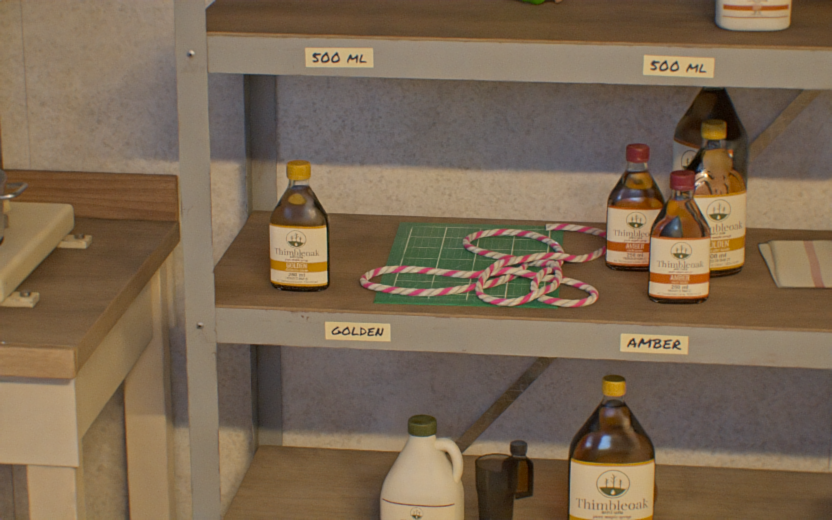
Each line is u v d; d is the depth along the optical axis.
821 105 2.970
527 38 2.551
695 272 2.683
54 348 2.602
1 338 2.637
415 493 2.827
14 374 2.615
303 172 2.704
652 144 3.018
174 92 3.085
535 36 2.562
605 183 3.045
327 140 3.078
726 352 2.631
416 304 2.699
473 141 3.050
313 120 3.071
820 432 3.120
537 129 3.033
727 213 2.776
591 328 2.644
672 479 3.100
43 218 2.960
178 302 3.185
